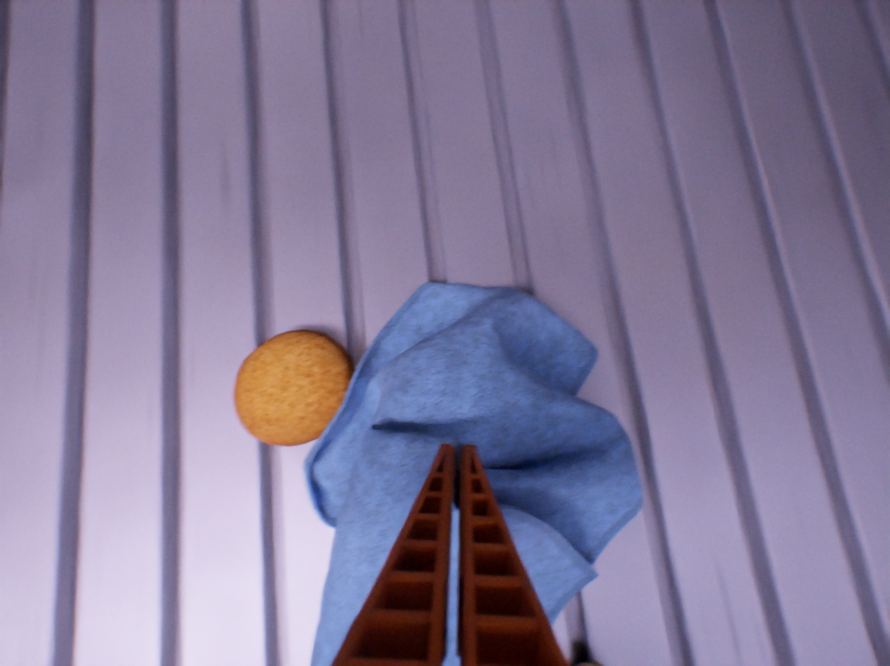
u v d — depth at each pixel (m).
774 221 0.293
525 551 0.222
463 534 0.128
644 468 0.273
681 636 0.252
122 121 0.294
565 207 0.290
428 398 0.207
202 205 0.285
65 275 0.274
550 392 0.215
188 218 0.283
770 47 0.316
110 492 0.252
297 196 0.287
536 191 0.292
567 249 0.285
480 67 0.308
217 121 0.296
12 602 0.240
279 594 0.255
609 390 0.269
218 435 0.259
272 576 0.257
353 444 0.248
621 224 0.289
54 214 0.281
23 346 0.265
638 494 0.249
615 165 0.297
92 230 0.280
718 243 0.288
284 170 0.290
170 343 0.274
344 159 0.306
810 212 0.294
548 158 0.297
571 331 0.263
